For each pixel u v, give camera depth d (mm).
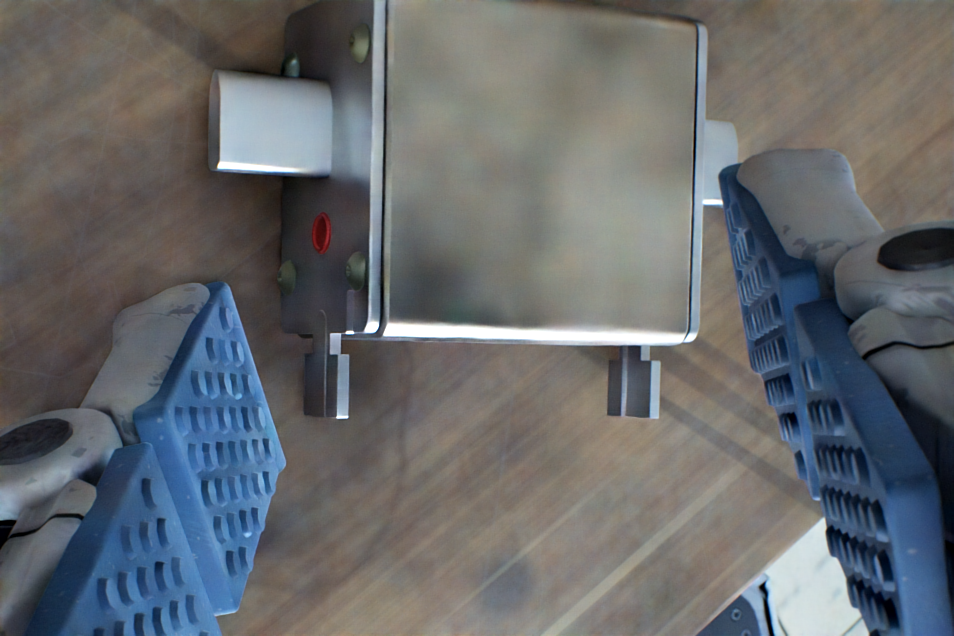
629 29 212
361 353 231
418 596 238
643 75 214
